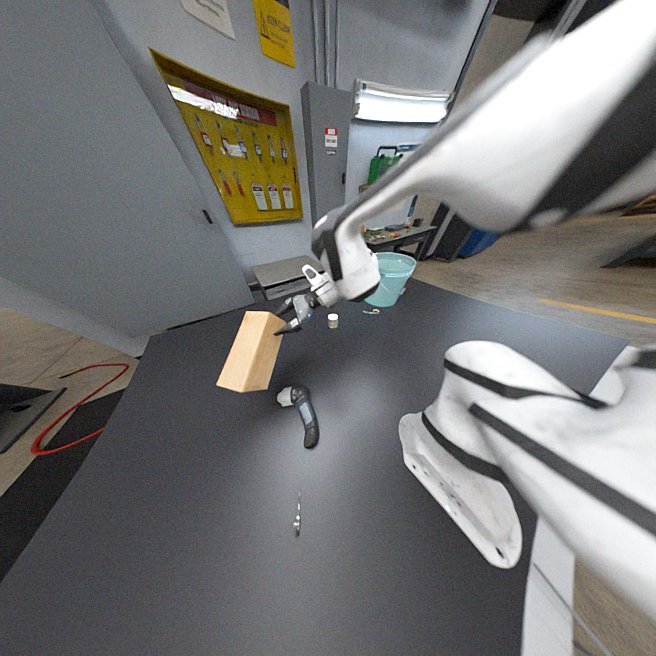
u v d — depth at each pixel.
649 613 0.176
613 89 0.122
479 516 0.356
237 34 1.006
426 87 1.633
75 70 0.757
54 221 0.872
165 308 1.216
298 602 0.339
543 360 0.695
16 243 0.877
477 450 0.298
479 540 0.376
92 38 0.749
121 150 0.840
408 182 0.179
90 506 0.448
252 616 0.337
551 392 0.227
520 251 3.509
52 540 0.427
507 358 0.264
